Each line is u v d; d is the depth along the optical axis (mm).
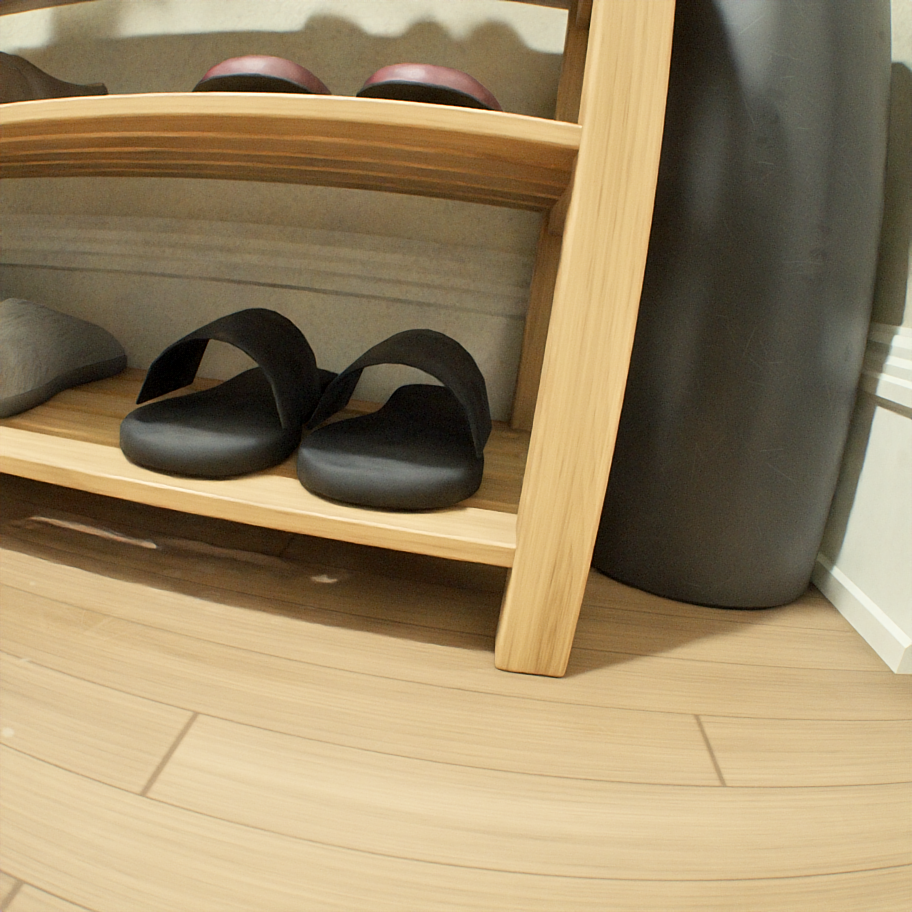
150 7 589
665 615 429
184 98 294
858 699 337
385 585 422
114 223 637
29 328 433
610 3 269
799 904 192
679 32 402
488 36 584
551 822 237
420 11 581
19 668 264
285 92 330
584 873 211
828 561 500
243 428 393
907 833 224
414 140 325
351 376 429
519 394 588
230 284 634
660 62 274
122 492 339
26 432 382
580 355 306
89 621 318
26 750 217
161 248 631
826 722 314
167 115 297
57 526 416
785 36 360
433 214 626
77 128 326
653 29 271
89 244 633
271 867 196
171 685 284
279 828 214
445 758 269
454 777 258
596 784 262
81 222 638
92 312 648
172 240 632
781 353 405
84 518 437
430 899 193
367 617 379
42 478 341
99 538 413
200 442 354
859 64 363
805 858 216
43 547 383
